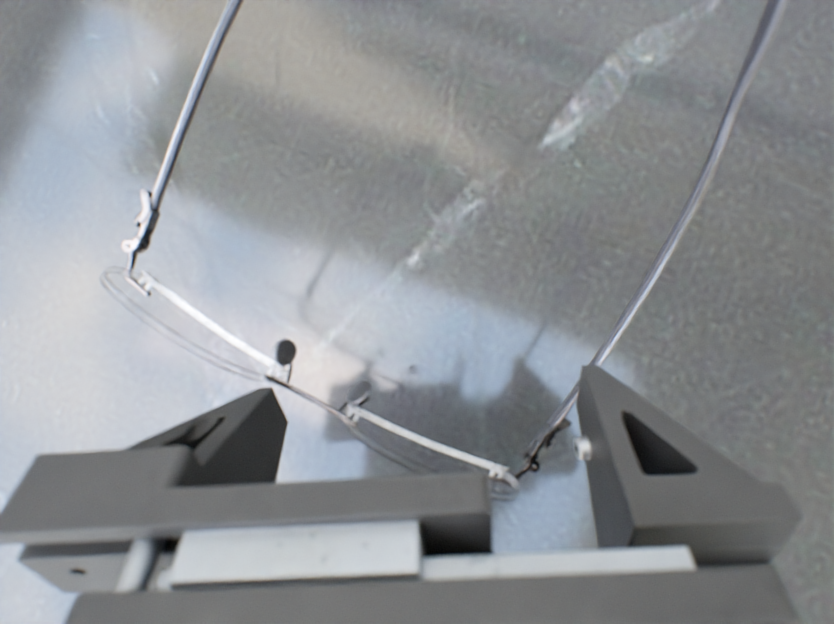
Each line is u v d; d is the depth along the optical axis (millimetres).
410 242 225
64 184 239
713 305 215
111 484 94
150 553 89
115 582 102
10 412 233
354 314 225
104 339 232
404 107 230
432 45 231
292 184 231
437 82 230
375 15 234
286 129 233
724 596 70
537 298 220
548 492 214
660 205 219
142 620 75
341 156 230
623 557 82
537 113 226
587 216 221
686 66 222
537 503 214
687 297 216
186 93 237
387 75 231
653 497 106
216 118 236
